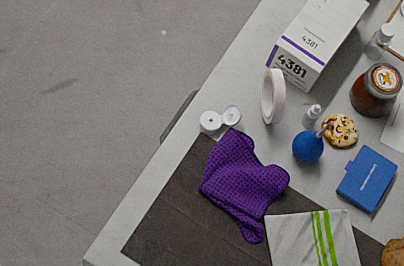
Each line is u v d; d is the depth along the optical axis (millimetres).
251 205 1446
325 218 1471
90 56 2564
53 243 2295
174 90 2566
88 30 2603
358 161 1519
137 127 2490
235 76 1571
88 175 2397
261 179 1455
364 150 1531
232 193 1444
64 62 2540
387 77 1533
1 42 2531
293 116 1556
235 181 1449
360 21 1678
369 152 1531
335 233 1464
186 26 2673
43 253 2278
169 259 1394
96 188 2385
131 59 2586
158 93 2552
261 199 1462
